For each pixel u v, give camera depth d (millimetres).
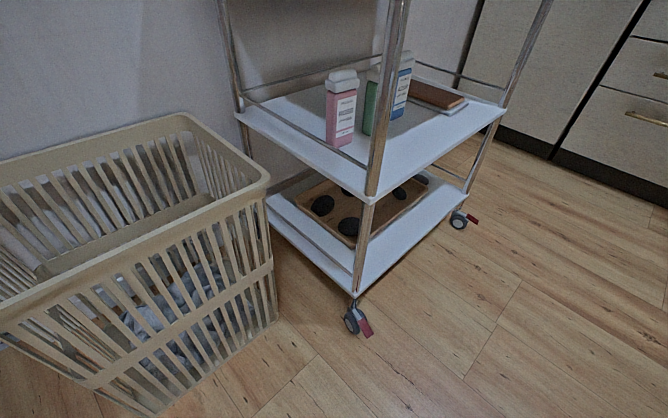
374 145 414
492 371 699
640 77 1029
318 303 800
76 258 590
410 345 732
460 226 1015
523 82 1274
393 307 804
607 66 1222
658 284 912
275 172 938
